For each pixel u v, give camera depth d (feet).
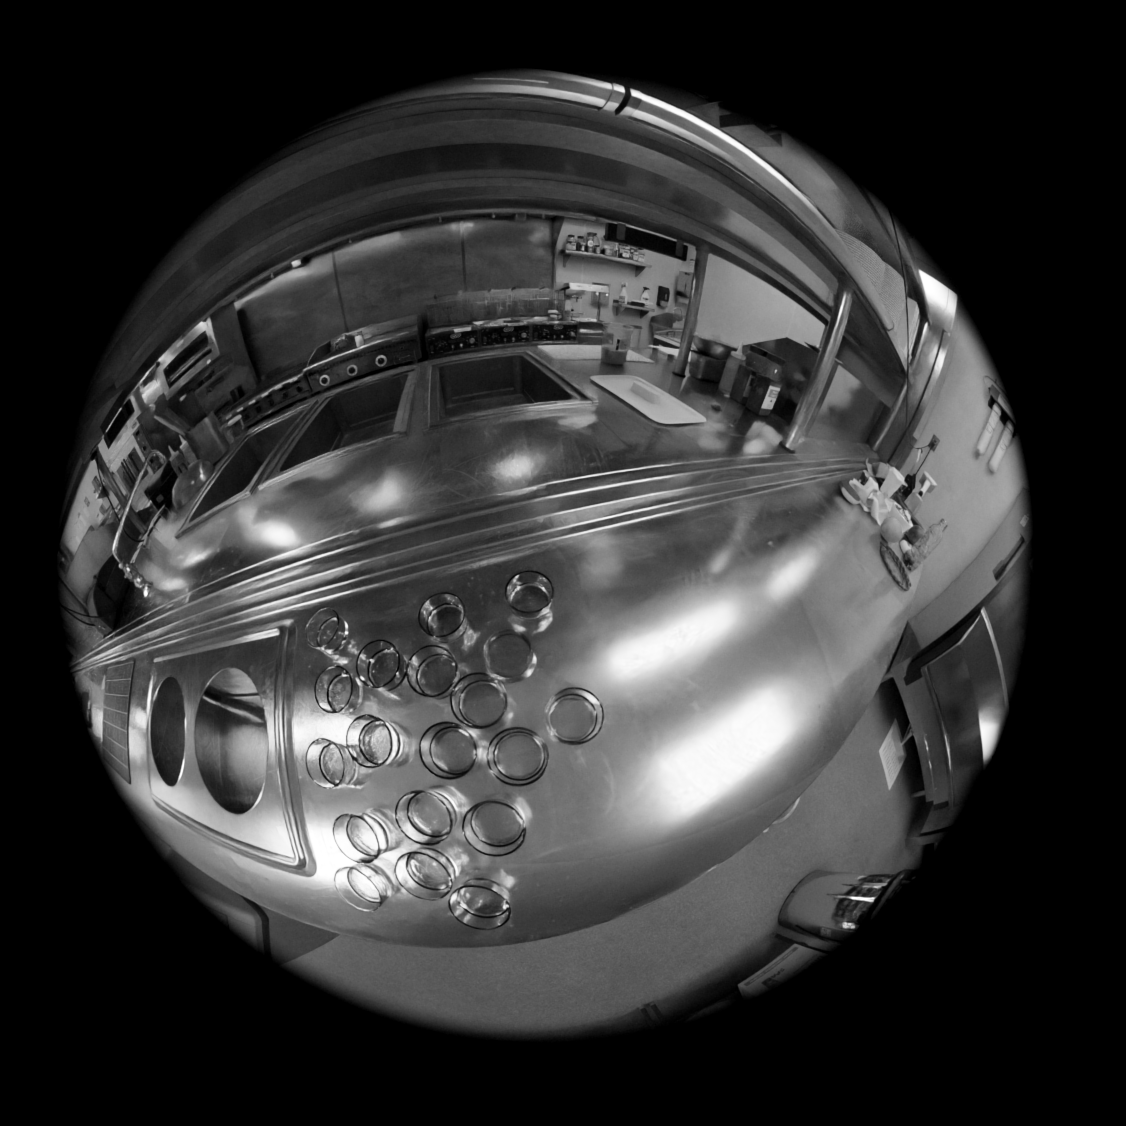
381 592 1.105
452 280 5.866
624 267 6.592
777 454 1.692
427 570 1.176
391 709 0.814
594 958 0.971
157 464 2.688
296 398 4.644
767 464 1.576
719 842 0.508
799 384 1.917
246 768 0.896
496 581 1.155
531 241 5.387
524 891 0.456
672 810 0.616
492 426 1.658
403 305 5.968
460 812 0.623
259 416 4.362
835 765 2.193
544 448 1.488
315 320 4.981
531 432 1.604
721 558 1.246
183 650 0.700
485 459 1.419
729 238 1.101
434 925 0.323
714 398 2.323
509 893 0.449
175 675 0.598
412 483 1.302
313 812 0.512
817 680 0.824
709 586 1.146
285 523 1.147
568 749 0.768
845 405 1.839
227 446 2.022
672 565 1.217
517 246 5.450
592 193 0.852
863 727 2.413
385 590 1.112
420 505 1.199
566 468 1.371
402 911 0.339
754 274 1.724
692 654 0.958
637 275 6.780
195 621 0.816
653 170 0.420
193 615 0.829
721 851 0.483
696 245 1.467
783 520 1.449
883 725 2.250
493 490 1.259
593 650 0.980
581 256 5.920
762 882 1.324
